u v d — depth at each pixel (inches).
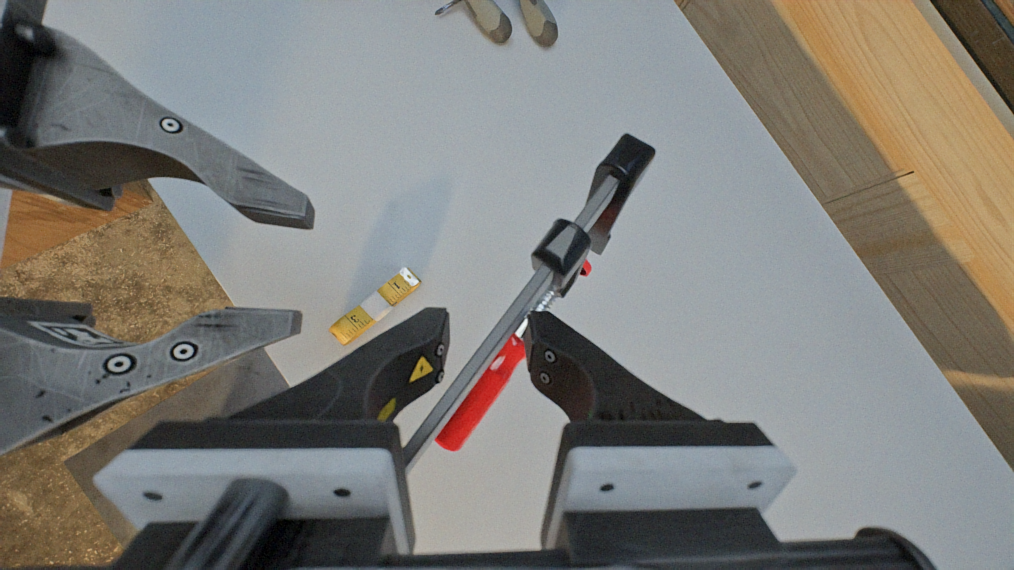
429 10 15.65
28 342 3.13
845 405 17.13
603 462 2.13
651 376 14.96
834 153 26.42
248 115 13.02
